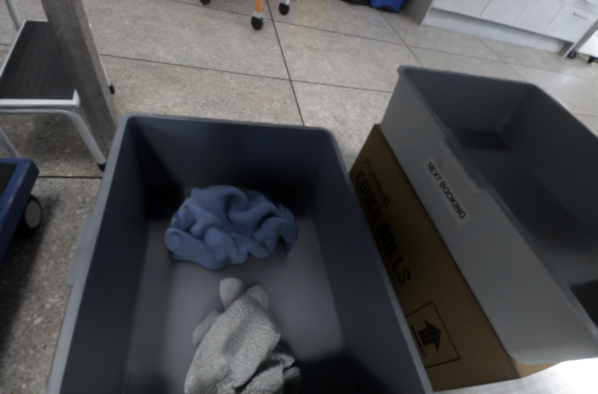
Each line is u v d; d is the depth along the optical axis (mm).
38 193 751
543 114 511
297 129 524
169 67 1224
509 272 282
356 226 436
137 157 473
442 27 2555
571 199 471
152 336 413
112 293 349
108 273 340
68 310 268
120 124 422
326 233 541
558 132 489
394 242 466
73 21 411
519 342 278
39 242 680
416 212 414
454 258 350
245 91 1258
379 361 378
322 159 564
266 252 492
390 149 468
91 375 289
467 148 518
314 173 604
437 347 388
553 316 246
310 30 1836
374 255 391
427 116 376
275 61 1485
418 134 396
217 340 382
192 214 489
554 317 245
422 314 412
